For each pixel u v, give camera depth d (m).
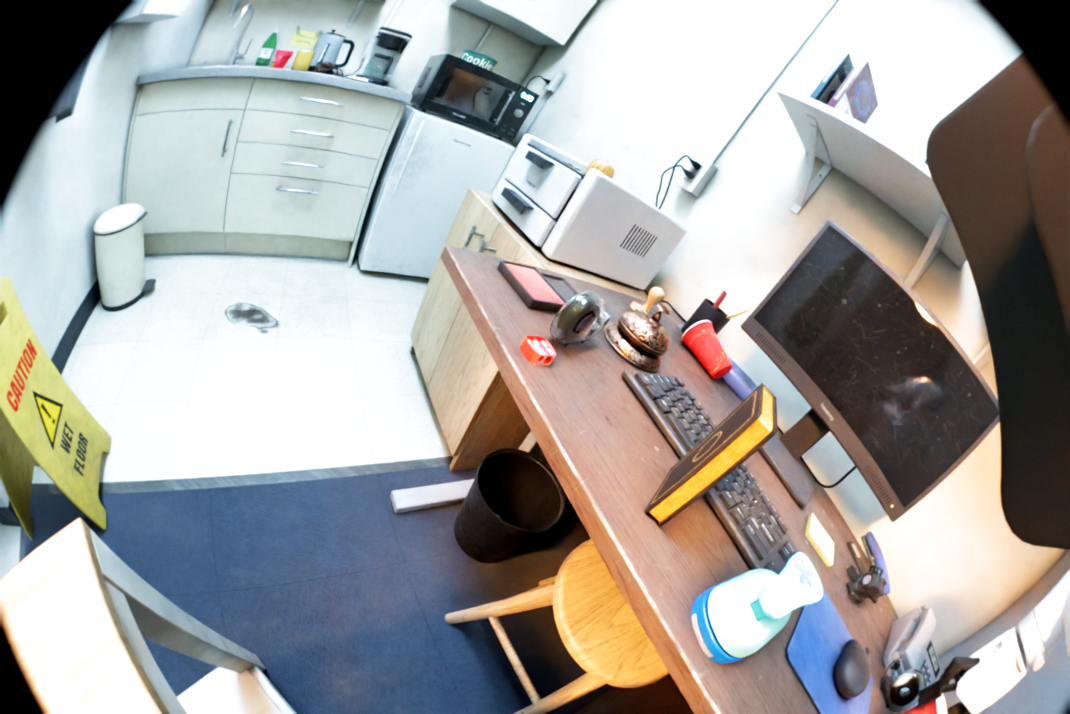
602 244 0.802
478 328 0.426
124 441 0.502
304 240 1.358
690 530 0.336
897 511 0.435
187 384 0.738
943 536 0.471
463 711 0.646
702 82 0.827
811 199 0.679
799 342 0.579
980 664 0.133
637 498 0.329
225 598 0.514
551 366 0.410
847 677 0.251
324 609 0.651
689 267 0.987
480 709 0.668
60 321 0.307
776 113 0.681
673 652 0.235
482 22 1.149
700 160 0.861
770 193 0.763
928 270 0.481
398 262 1.611
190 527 0.548
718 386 0.697
